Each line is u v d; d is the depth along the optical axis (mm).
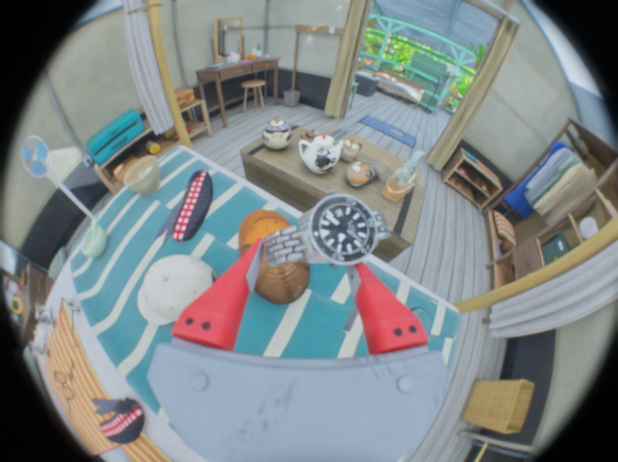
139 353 246
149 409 173
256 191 568
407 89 3150
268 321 370
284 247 103
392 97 3645
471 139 1388
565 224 510
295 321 378
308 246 97
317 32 1273
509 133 1001
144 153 1229
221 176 583
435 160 1726
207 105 1729
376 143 1922
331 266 94
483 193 1598
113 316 267
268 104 2234
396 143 2029
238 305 72
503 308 293
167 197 508
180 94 1047
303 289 358
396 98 3682
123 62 478
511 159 1154
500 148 1192
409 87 3520
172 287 268
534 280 221
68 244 684
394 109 2960
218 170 602
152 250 402
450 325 398
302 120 1998
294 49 1621
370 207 737
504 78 650
